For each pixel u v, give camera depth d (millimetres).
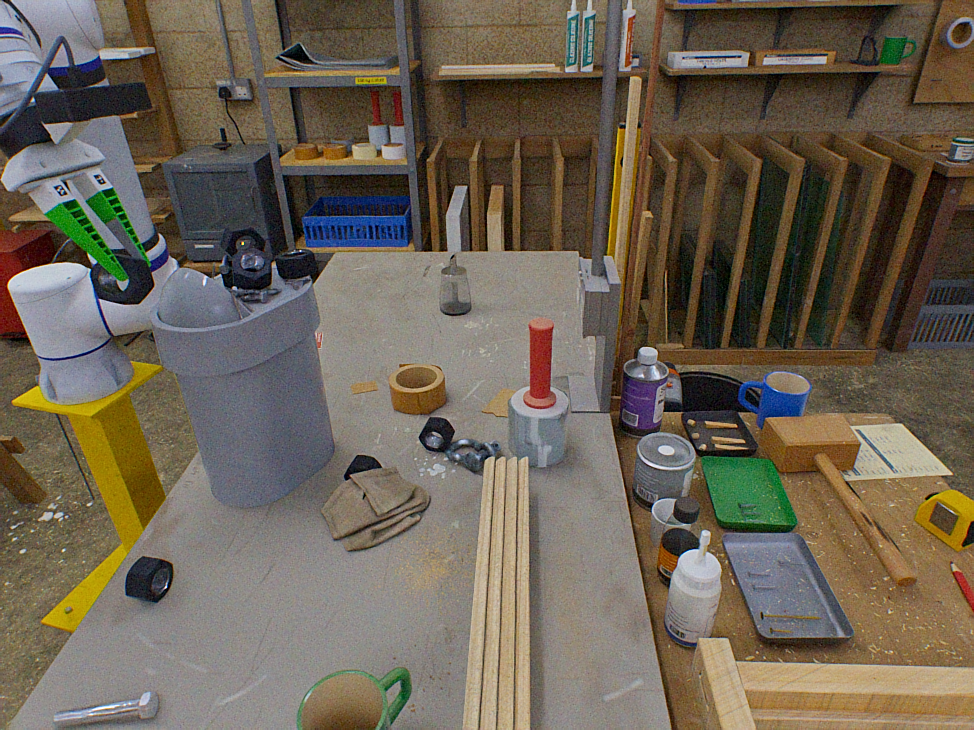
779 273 2737
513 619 720
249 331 843
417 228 2834
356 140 3045
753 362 2943
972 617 866
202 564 881
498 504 881
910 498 1063
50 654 1743
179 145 3075
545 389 1000
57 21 1122
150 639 781
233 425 898
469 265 1782
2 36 599
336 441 1111
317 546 905
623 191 1597
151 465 1767
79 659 760
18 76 604
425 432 1063
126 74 2942
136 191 1377
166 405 2769
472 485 1007
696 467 1141
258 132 3046
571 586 836
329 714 648
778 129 2938
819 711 724
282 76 2548
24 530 2146
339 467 1051
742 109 2902
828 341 2925
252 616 807
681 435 1221
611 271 1078
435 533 921
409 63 2755
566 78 2870
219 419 891
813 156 2734
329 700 641
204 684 729
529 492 990
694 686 783
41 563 2021
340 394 1237
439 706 702
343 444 1103
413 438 1114
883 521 1020
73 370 1497
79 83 598
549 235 3207
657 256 2746
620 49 2621
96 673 744
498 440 1104
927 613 873
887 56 2629
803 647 833
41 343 1459
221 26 2804
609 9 892
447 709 699
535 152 3015
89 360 1508
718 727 687
